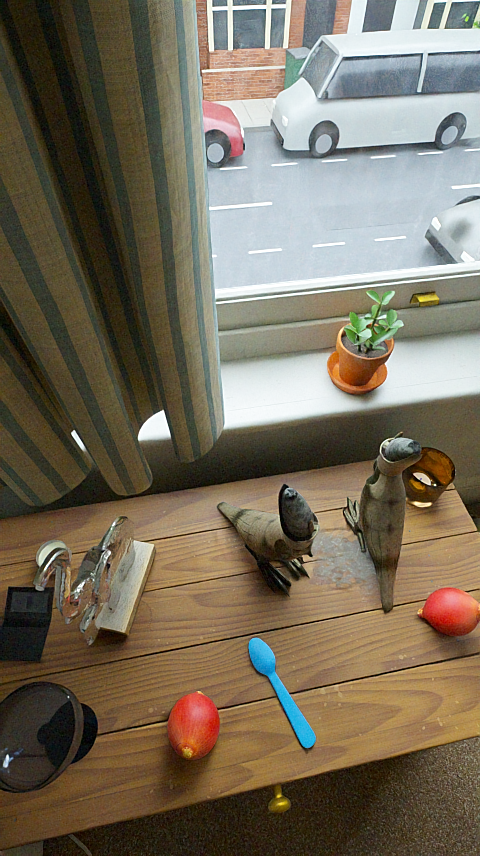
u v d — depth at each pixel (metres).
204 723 0.543
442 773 0.957
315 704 0.613
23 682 0.628
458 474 1.202
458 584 0.714
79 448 0.564
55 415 0.495
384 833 0.898
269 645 0.658
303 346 0.859
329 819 0.911
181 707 0.557
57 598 0.477
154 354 0.431
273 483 0.825
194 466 0.910
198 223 0.365
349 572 0.725
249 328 0.806
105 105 0.254
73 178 0.371
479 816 0.915
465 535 0.764
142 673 0.635
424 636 0.667
